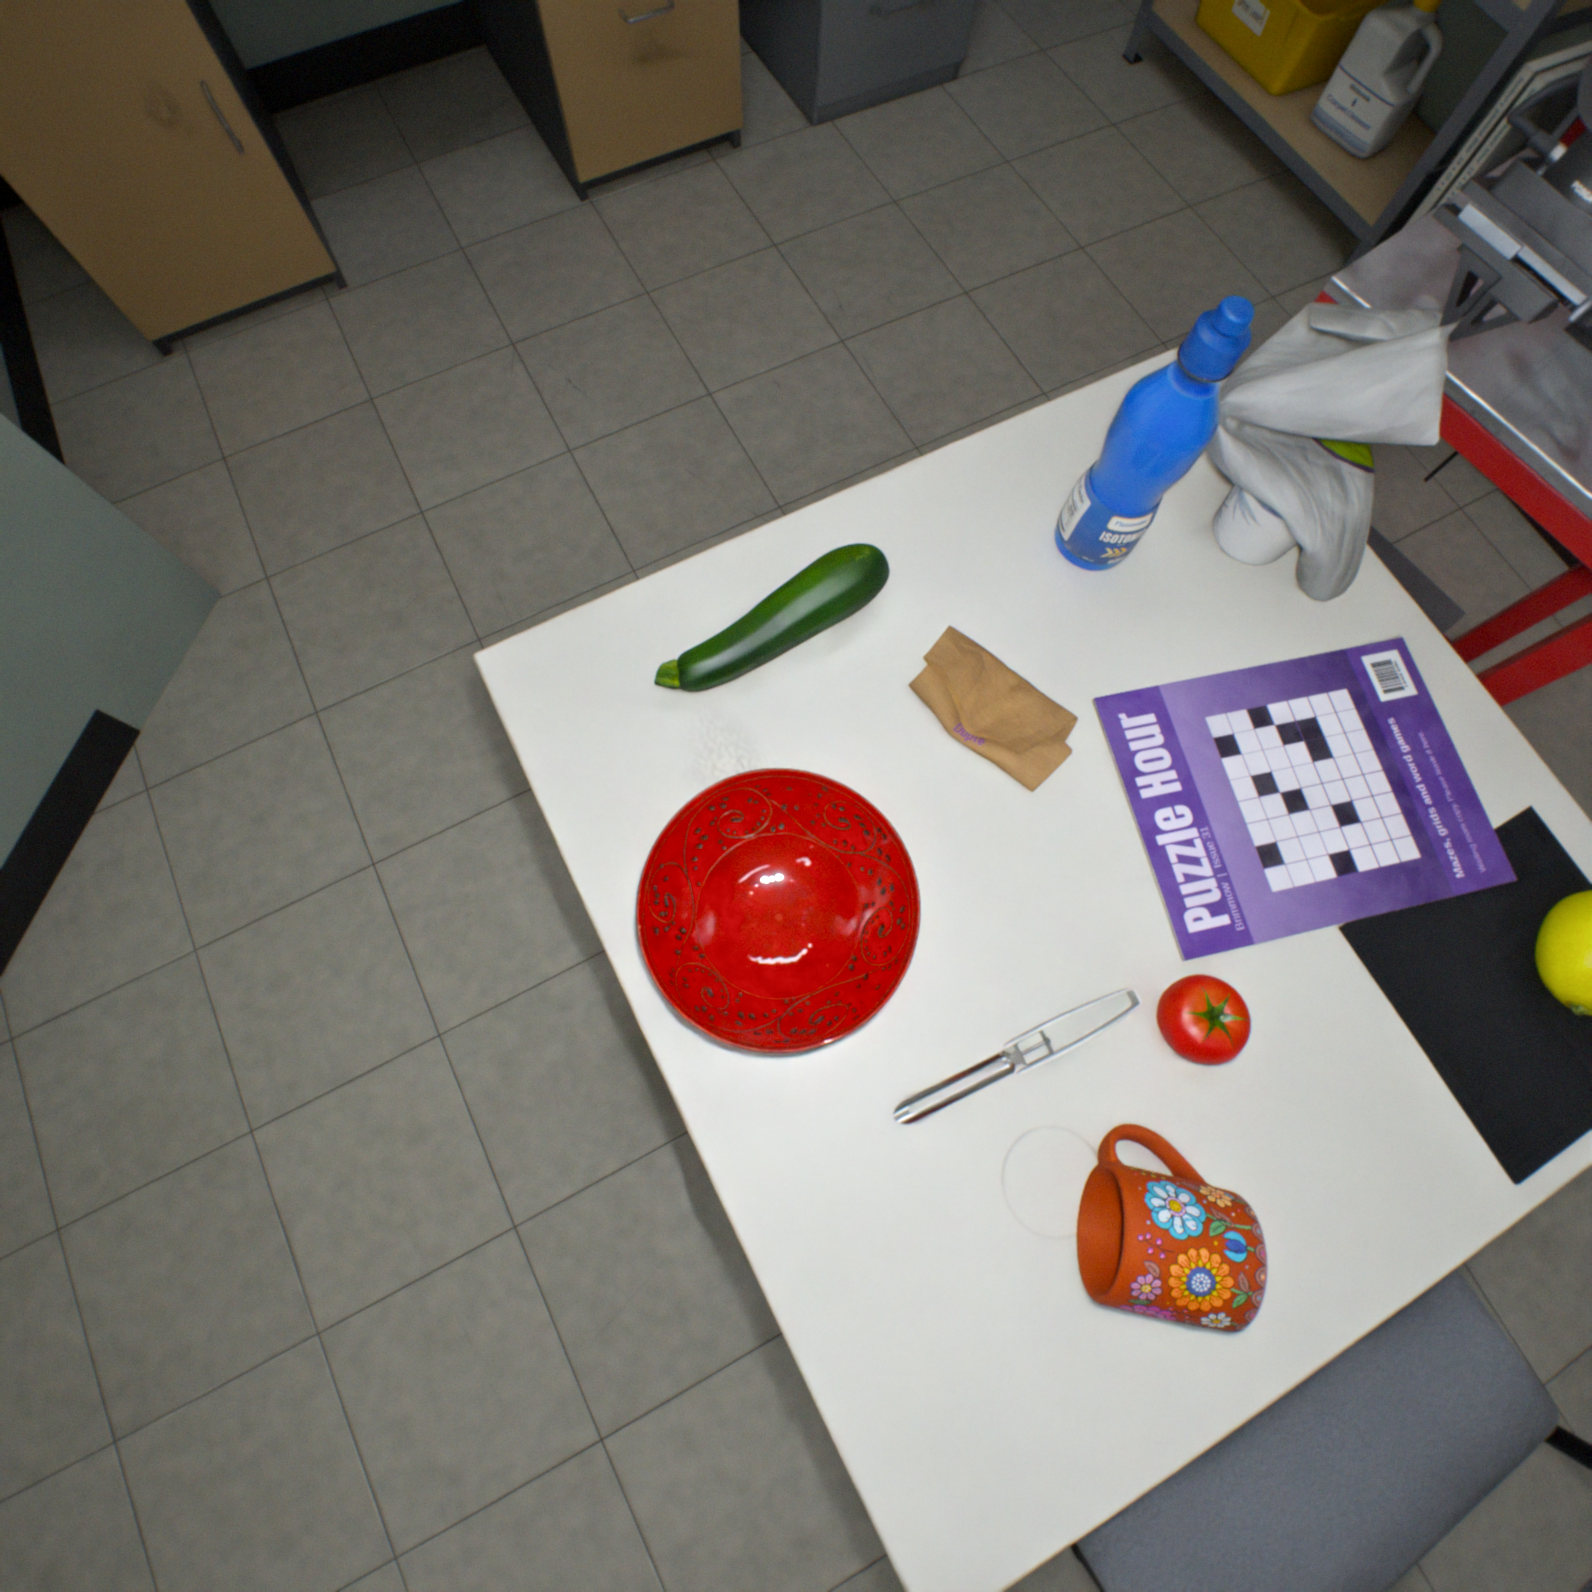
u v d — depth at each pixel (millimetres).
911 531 687
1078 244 1787
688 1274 1167
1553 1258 1190
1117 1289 456
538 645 648
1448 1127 552
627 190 1809
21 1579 1031
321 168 1817
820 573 615
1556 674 804
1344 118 1696
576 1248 1174
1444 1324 742
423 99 1892
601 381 1643
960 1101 552
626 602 661
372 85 1905
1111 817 615
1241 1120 552
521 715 630
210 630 1459
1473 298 496
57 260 1724
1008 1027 567
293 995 1272
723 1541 1069
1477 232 465
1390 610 675
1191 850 602
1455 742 640
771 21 1826
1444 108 1735
